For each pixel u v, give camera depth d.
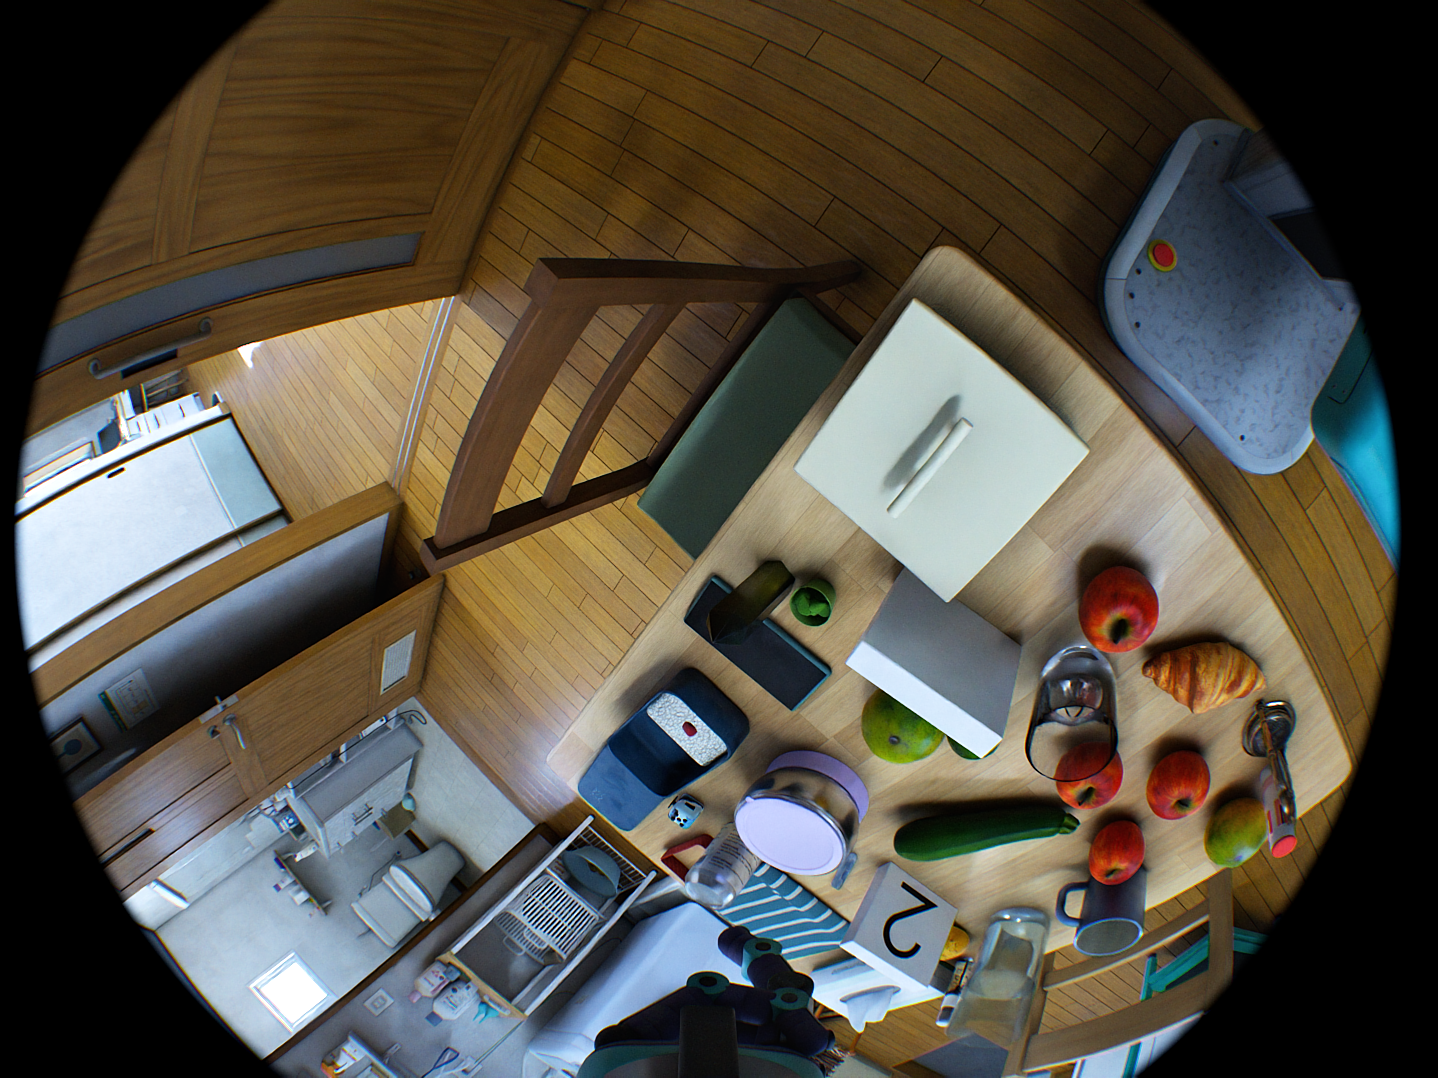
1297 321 0.526
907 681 0.418
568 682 2.010
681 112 1.123
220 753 1.461
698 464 0.895
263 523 2.761
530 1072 1.668
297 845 3.243
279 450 2.662
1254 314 0.571
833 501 0.451
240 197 0.807
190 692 1.601
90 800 0.886
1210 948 0.469
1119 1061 1.157
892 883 0.639
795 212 1.111
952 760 0.571
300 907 2.944
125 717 1.288
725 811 0.770
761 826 0.626
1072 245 0.877
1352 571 0.716
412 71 0.906
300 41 0.630
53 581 1.674
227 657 1.718
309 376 2.245
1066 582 0.455
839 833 0.576
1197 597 0.394
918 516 0.423
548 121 1.275
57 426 2.744
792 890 0.754
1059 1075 1.643
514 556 1.904
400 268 1.362
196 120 0.575
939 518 0.415
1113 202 0.800
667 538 1.572
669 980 1.755
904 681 0.419
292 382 2.355
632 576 1.680
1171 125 0.662
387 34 0.773
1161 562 0.405
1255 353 0.591
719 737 0.644
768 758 0.693
